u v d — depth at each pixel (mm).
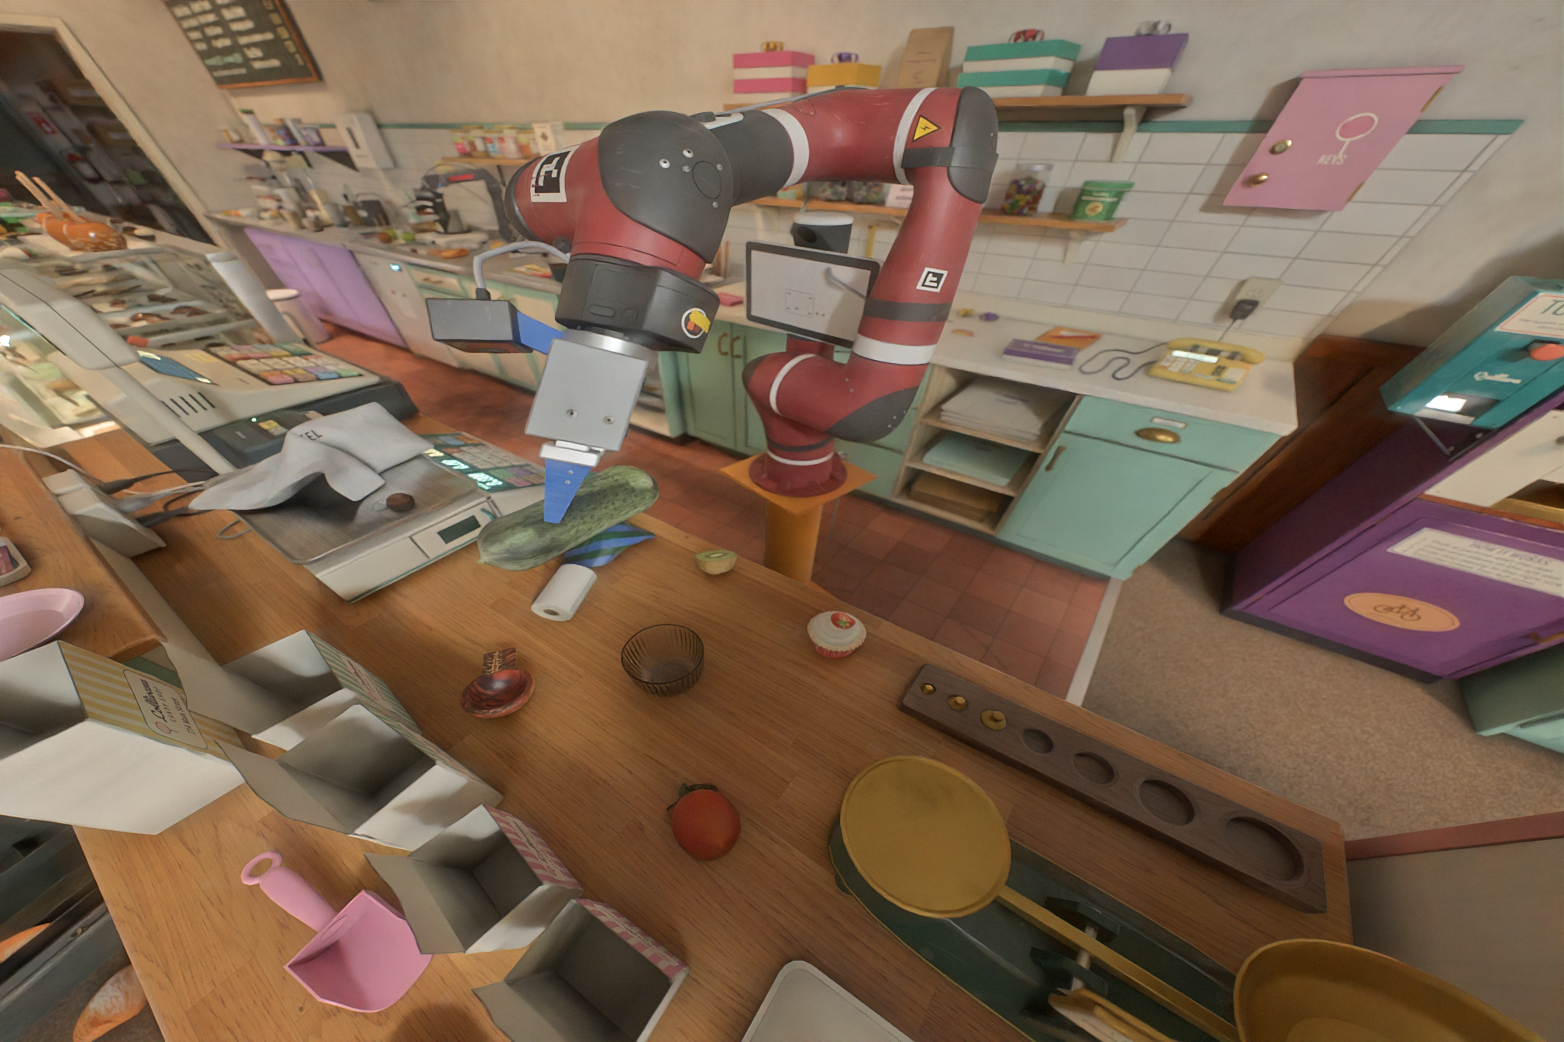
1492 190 1124
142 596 632
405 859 353
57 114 5095
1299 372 1489
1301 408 1542
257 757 367
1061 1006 263
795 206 1800
